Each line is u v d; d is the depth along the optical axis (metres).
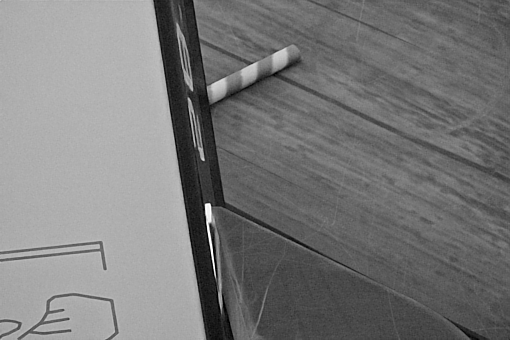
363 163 0.269
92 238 0.120
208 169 0.186
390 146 0.271
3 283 0.120
